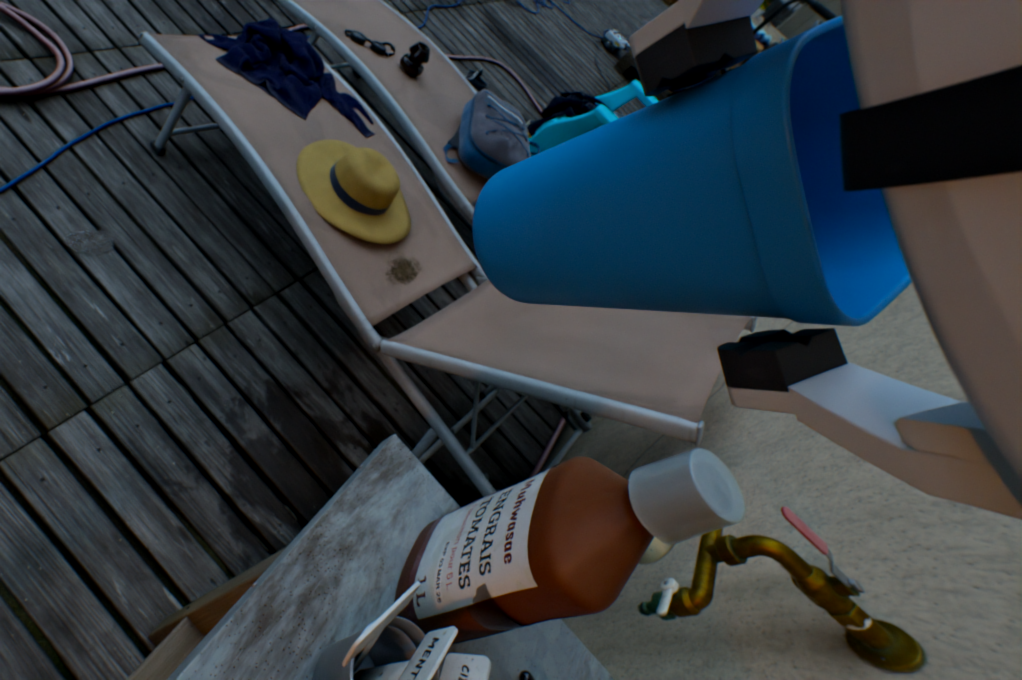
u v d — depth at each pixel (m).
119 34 1.952
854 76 0.095
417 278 1.611
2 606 1.025
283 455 1.436
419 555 0.474
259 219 1.824
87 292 1.406
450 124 2.128
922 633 0.731
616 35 4.900
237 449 1.431
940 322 0.094
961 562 0.768
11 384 1.214
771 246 0.122
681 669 0.861
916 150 0.089
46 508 1.126
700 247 0.135
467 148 1.963
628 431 1.660
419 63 2.095
